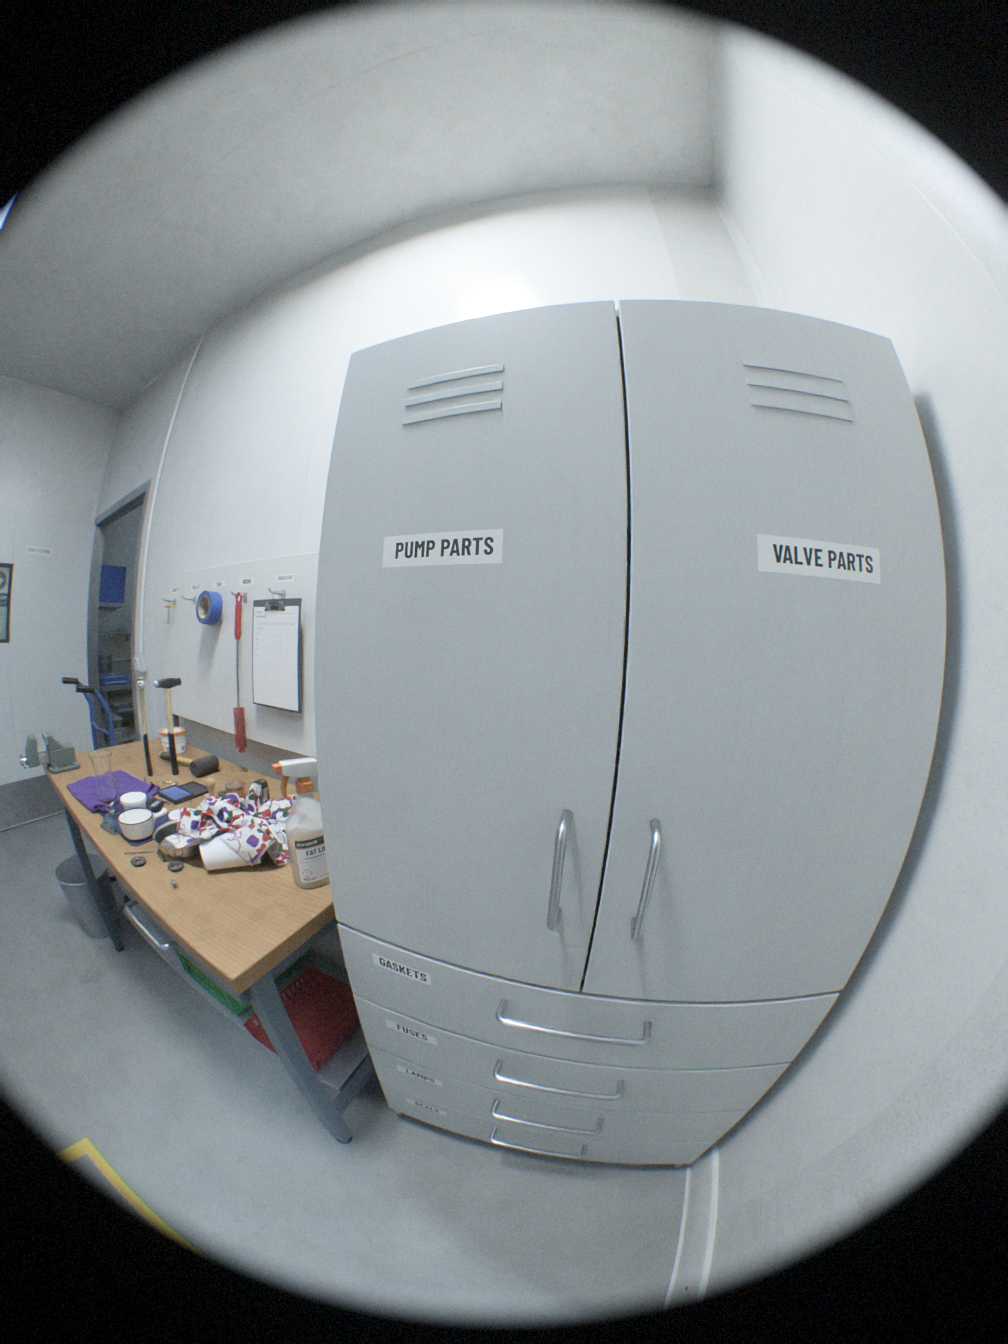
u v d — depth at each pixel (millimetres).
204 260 871
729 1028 357
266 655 1043
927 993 169
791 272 488
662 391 368
